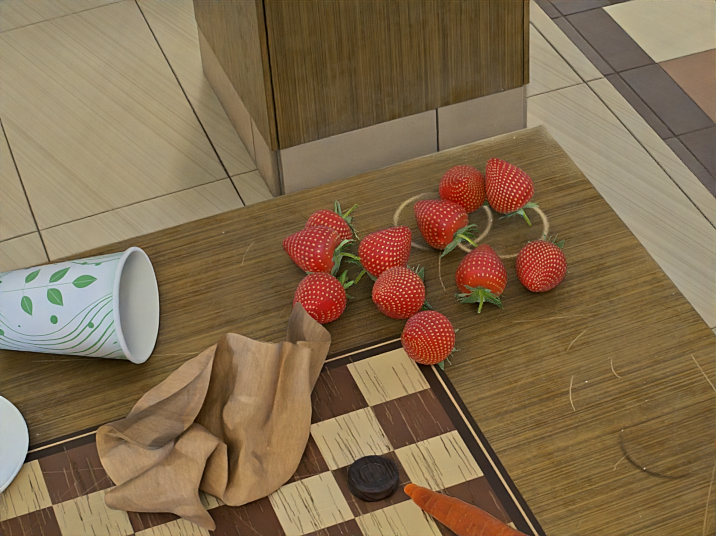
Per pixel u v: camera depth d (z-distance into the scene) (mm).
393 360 1118
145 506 980
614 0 2896
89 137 2616
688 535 994
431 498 1001
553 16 2857
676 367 1107
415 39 2375
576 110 2635
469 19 2392
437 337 1085
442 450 1053
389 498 1023
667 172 2507
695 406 1078
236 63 2462
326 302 1124
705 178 2492
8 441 1047
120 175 2535
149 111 2666
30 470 1045
